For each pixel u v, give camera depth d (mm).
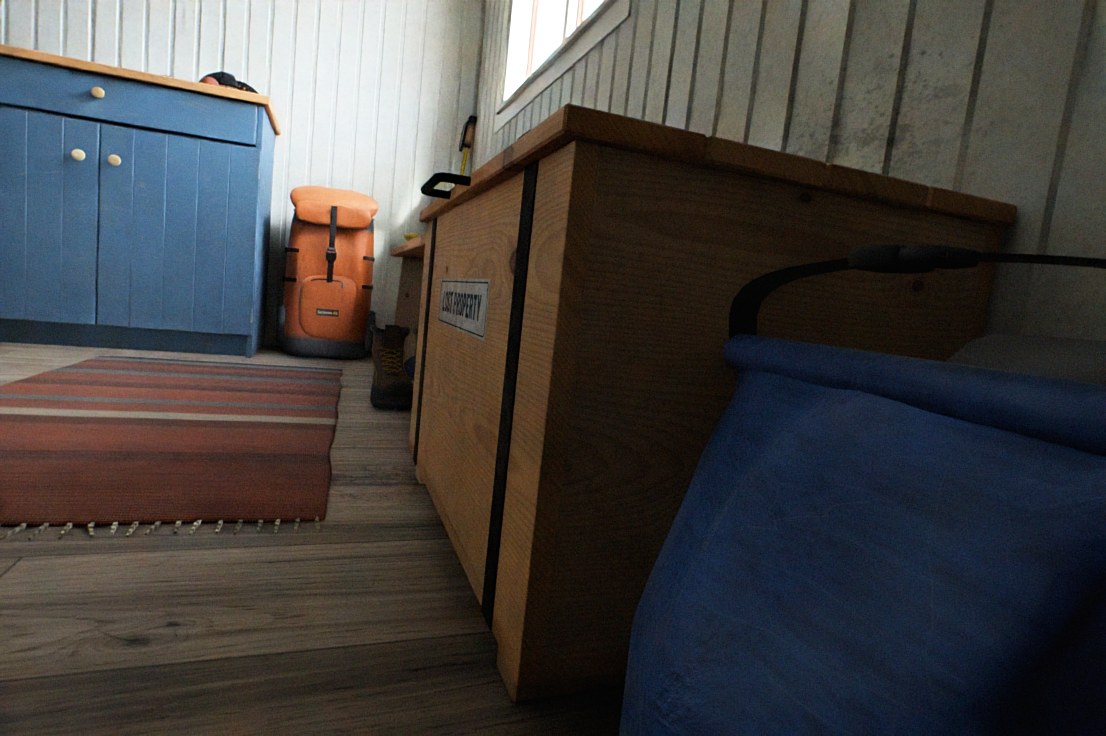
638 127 379
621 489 422
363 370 2061
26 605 516
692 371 428
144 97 1863
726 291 428
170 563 612
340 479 921
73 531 660
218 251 1990
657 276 408
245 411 1263
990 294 520
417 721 426
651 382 418
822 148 738
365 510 807
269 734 400
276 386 1573
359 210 2196
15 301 1826
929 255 233
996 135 543
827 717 197
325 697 441
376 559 668
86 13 2143
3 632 477
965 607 183
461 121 2633
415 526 771
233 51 2310
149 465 877
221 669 459
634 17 1243
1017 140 526
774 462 246
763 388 323
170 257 1947
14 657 449
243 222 2003
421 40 2538
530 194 449
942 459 213
